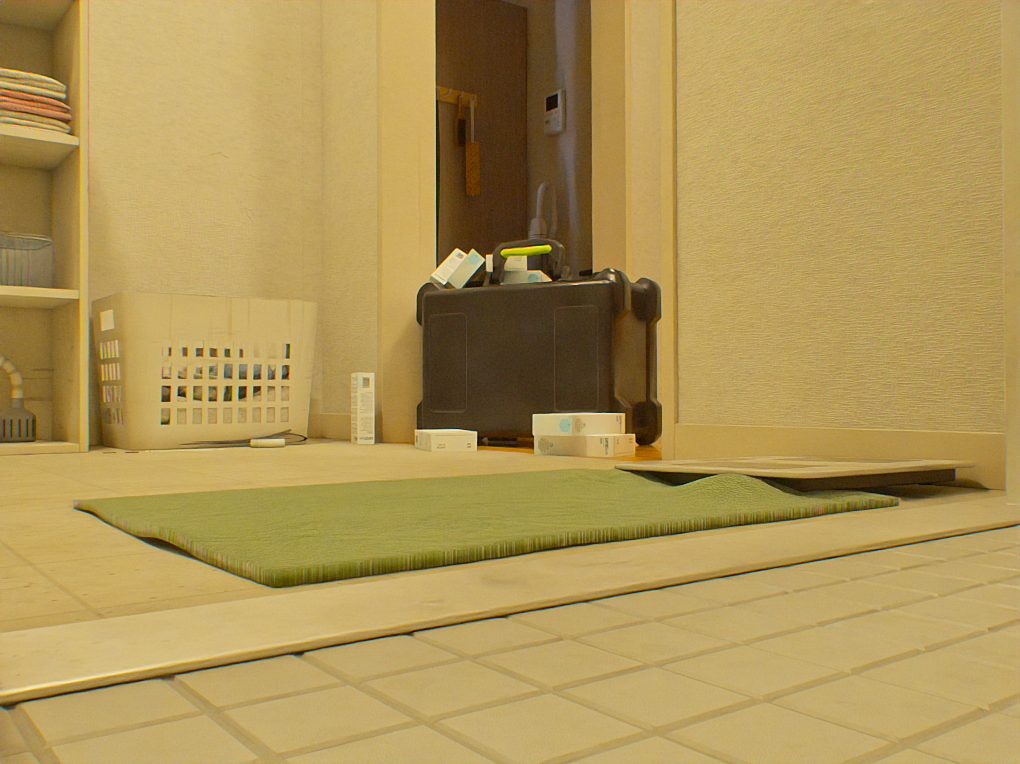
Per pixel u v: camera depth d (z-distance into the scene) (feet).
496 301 6.110
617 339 5.796
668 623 1.369
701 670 1.127
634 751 0.872
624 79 9.602
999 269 3.255
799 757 0.856
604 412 5.724
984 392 3.294
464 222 14.187
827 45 3.810
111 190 6.630
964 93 3.357
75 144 5.647
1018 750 0.873
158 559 1.915
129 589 1.618
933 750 0.876
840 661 1.164
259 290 7.268
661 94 4.516
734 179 4.190
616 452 5.063
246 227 7.213
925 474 3.137
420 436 5.853
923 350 3.475
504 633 1.306
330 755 0.865
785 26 3.974
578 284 5.822
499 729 0.930
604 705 1.001
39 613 1.442
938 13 3.436
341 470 4.202
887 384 3.590
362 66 7.033
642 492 2.900
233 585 1.647
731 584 1.638
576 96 14.038
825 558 1.904
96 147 6.574
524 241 6.266
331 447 6.111
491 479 3.398
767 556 1.825
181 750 0.880
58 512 2.710
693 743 0.895
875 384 3.631
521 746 0.885
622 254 9.614
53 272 6.250
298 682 1.086
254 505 2.569
